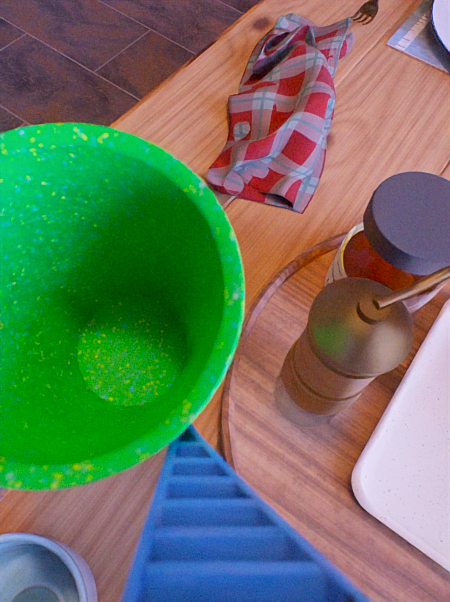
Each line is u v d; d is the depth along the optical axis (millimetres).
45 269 161
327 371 241
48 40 1678
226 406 328
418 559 304
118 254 171
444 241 274
